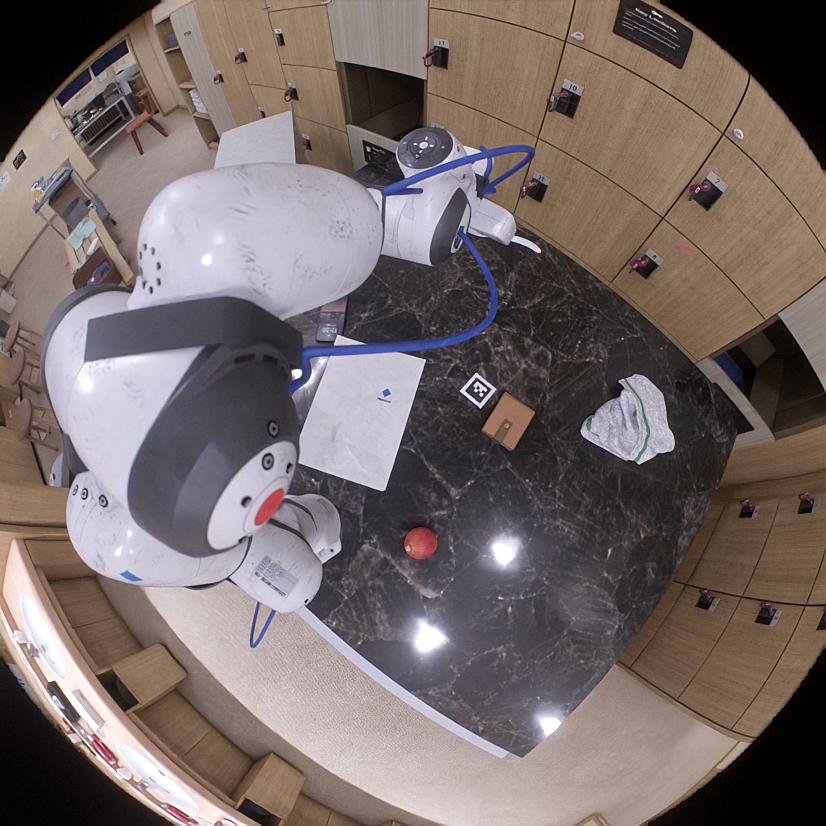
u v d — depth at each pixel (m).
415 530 0.688
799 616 0.386
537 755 1.159
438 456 0.782
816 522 0.537
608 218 0.843
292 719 1.250
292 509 0.538
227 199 0.124
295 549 0.396
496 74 0.662
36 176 1.675
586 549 0.715
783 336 0.878
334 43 0.808
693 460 0.764
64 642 0.714
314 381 0.834
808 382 0.716
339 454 0.784
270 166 0.151
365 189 0.217
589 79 0.512
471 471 0.772
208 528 0.124
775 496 0.866
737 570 0.828
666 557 0.697
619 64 0.416
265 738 1.200
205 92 1.539
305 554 0.402
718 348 0.841
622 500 0.744
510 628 0.671
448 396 0.820
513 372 0.835
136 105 2.891
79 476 0.157
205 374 0.124
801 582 0.471
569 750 1.151
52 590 0.981
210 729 1.136
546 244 0.951
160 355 0.124
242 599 1.432
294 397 0.824
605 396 0.816
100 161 2.743
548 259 0.934
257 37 0.881
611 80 0.474
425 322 0.875
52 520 1.121
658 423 0.745
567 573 0.702
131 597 1.399
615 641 0.645
